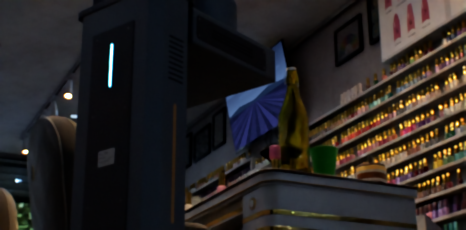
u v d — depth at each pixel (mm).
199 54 1751
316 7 4995
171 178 1532
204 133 6722
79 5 4964
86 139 1638
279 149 2232
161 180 1510
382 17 4457
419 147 4057
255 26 5239
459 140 3819
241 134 5830
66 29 5274
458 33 3902
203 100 2008
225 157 6297
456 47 3964
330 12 5057
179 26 1647
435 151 3979
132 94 1584
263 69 1869
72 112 6731
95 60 1682
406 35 4233
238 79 1882
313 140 4972
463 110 3778
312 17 5121
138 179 1511
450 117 3867
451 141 3833
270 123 5465
